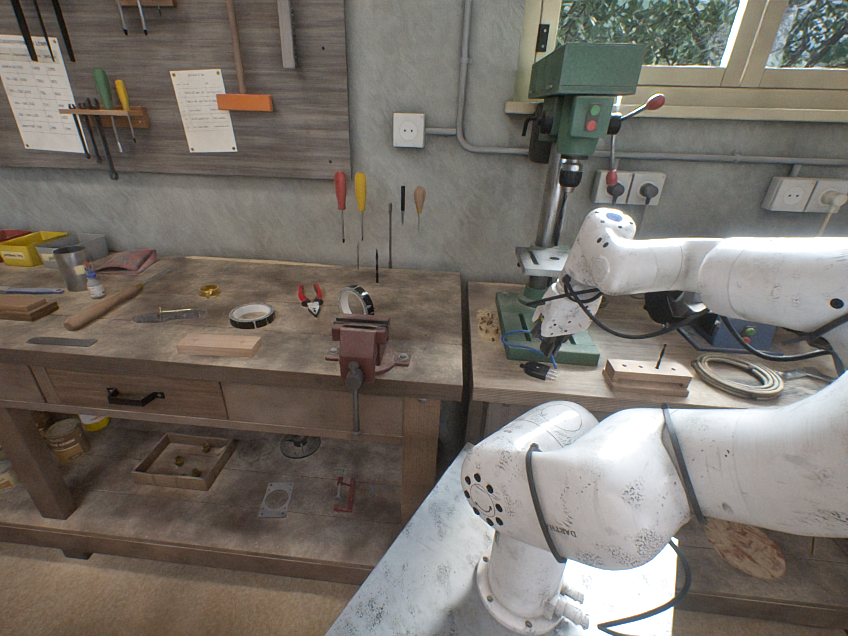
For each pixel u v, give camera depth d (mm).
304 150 1175
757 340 948
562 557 349
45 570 1295
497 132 1130
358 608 549
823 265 325
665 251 543
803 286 335
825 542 1233
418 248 1303
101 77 1087
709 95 1058
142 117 1162
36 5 1038
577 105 738
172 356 839
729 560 1173
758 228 1173
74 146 1237
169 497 1318
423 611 548
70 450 1421
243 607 1213
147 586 1259
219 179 1269
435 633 525
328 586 1273
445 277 1277
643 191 1104
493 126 1124
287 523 1245
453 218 1249
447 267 1322
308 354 859
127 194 1321
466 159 1169
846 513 236
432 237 1283
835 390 253
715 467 291
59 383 938
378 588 572
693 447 307
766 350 953
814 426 250
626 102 1084
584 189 1173
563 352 888
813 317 335
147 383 911
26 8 1084
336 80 1086
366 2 1027
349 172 1190
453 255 1302
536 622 530
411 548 626
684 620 1211
